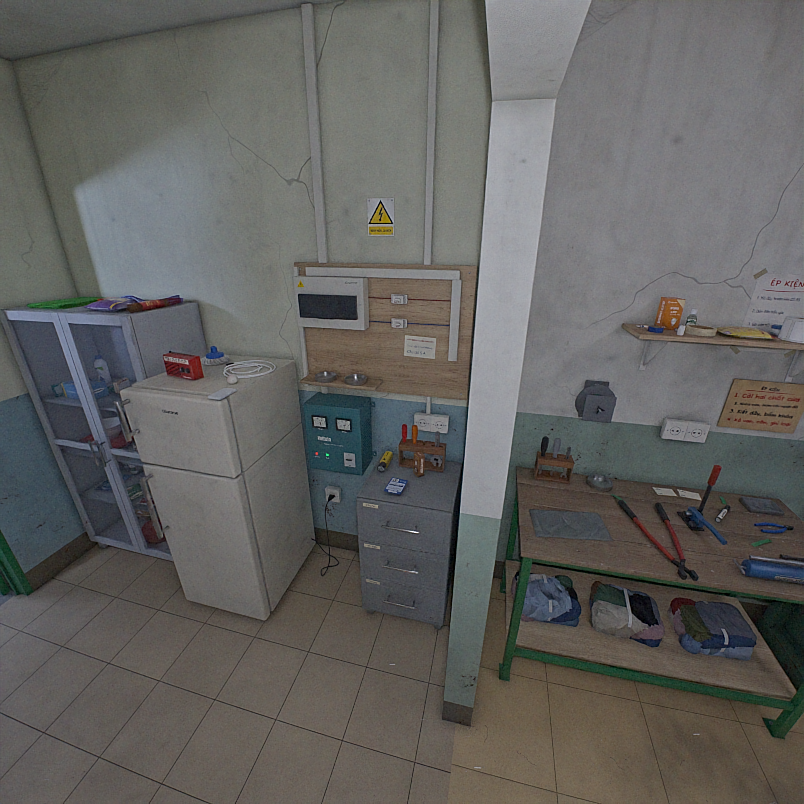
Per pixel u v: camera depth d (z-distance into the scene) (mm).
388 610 1892
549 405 1730
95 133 1735
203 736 1445
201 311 1975
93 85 1650
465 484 1054
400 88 1394
